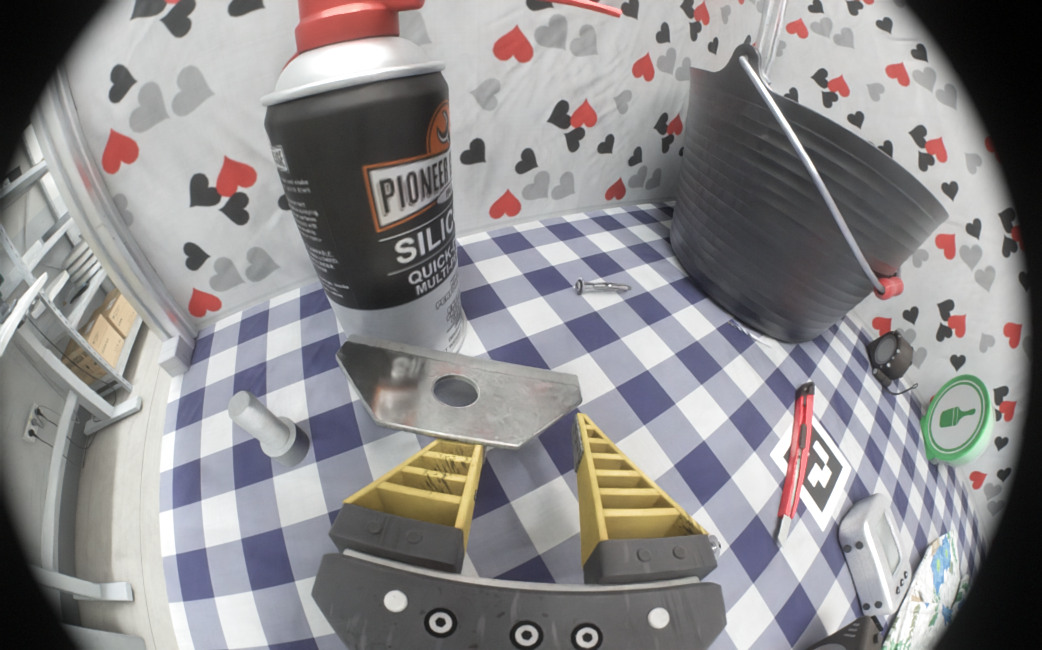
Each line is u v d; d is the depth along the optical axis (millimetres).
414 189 132
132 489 685
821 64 196
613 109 298
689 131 250
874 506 120
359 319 179
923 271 183
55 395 541
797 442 188
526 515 172
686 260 317
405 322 187
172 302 204
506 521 169
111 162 93
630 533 94
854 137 96
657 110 319
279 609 116
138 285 155
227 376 216
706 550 73
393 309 175
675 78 285
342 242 135
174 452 163
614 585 71
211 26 83
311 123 89
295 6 108
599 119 303
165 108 103
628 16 205
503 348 251
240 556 130
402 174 122
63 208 576
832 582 114
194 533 130
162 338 199
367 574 60
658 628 50
